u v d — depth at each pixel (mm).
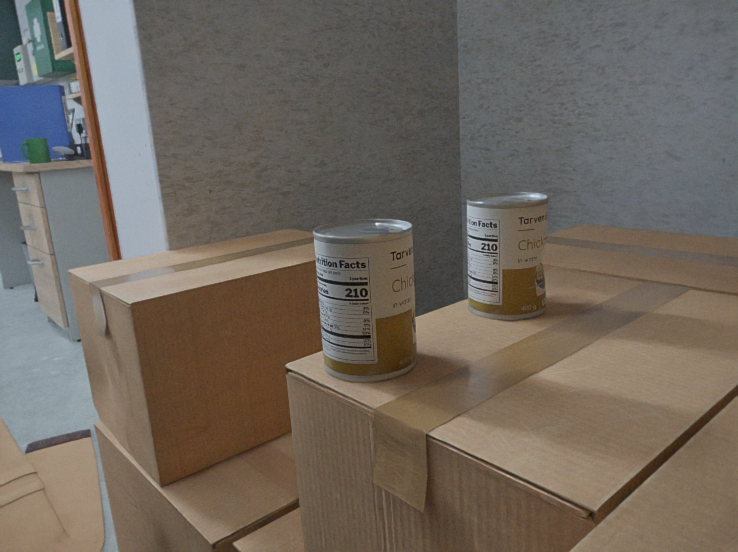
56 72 3397
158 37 933
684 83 1028
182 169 990
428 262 1415
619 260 750
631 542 264
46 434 1731
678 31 1018
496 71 1308
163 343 730
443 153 1394
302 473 501
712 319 527
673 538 265
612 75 1119
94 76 1091
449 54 1359
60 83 3710
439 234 1426
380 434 404
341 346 443
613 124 1137
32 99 2600
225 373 792
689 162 1049
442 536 380
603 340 496
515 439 354
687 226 1073
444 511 373
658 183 1096
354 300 429
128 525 913
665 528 271
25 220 2594
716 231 1039
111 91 1042
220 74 1009
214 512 702
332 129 1177
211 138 1015
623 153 1134
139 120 975
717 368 429
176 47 954
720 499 289
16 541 1260
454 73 1378
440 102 1363
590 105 1163
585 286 649
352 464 441
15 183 2591
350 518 460
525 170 1305
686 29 1009
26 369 2240
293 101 1109
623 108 1116
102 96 1081
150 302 712
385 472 404
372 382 444
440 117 1370
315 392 458
